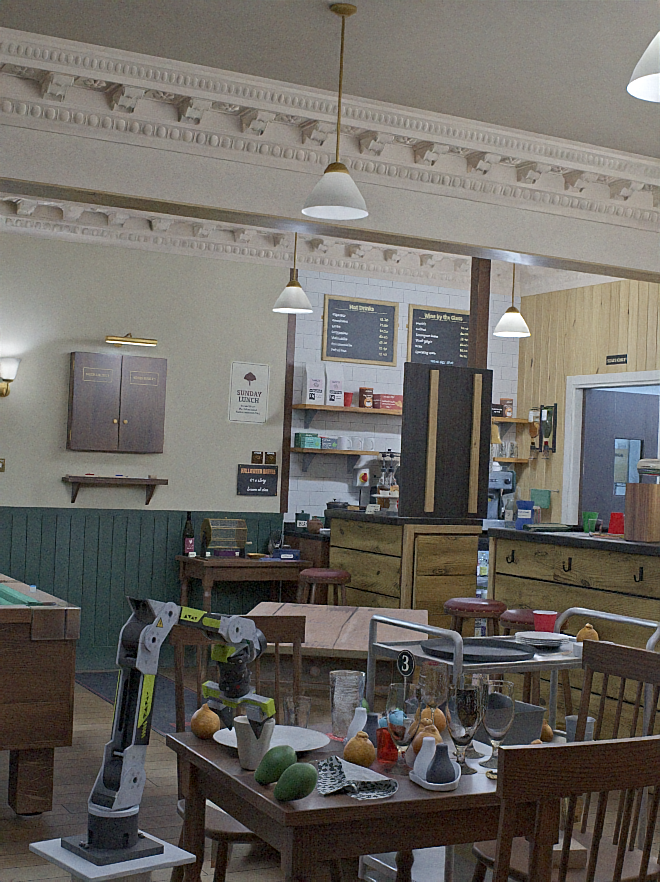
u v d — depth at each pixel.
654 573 5.412
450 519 7.453
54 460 7.868
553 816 2.640
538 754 1.989
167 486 8.226
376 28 4.674
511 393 9.539
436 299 9.219
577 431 8.944
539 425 9.290
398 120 5.713
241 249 8.432
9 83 5.099
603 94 5.358
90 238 7.959
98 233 7.967
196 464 8.323
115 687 7.388
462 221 6.214
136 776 2.302
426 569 7.278
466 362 9.336
